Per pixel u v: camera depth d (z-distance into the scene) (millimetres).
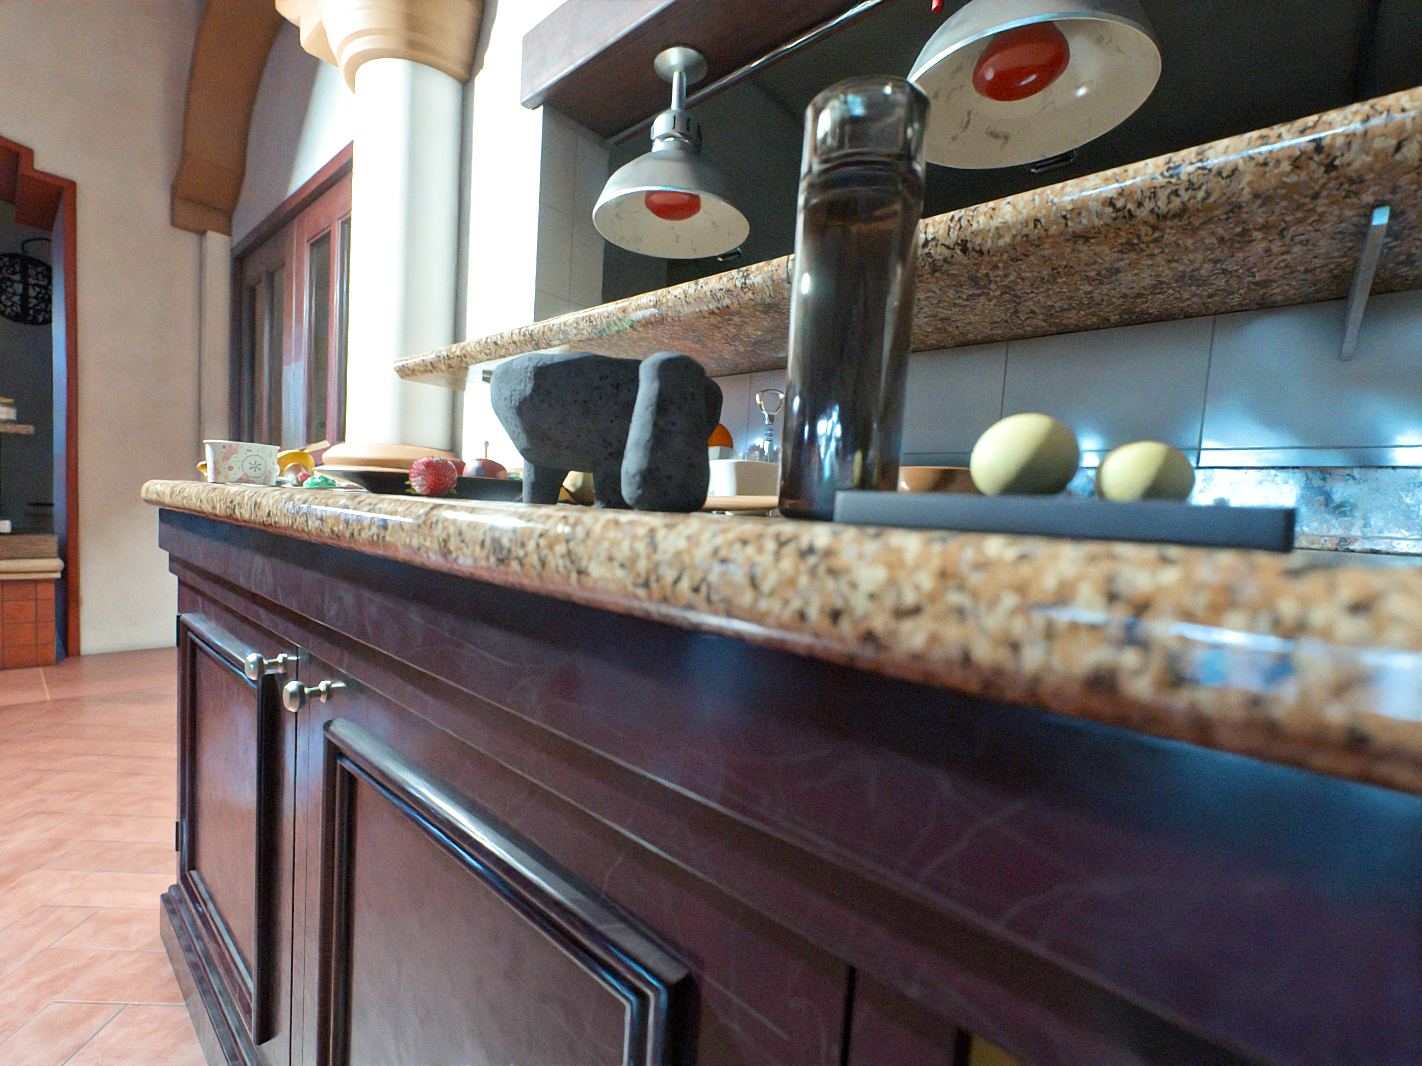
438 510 410
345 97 2260
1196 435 679
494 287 1612
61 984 1123
